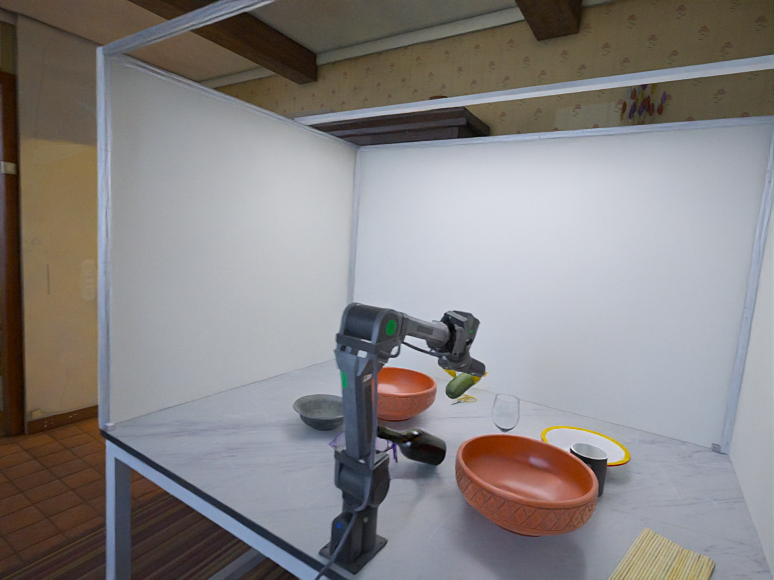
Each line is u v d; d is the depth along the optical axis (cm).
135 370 119.9
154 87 114.9
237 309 146.7
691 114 175.7
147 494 228.6
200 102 126.4
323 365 184.2
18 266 270.1
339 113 146.5
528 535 82.2
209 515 90.6
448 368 109.6
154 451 103.9
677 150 129.0
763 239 118.0
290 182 160.1
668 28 178.3
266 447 109.8
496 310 162.2
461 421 135.2
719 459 121.5
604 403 143.8
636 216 135.7
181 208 125.4
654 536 83.9
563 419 142.9
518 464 100.2
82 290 298.7
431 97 217.6
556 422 139.9
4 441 271.8
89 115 289.5
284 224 160.1
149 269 119.7
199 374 137.3
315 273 177.9
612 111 191.1
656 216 132.8
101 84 103.1
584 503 76.5
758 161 119.1
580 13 194.3
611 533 85.3
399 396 123.3
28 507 211.6
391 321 69.4
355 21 234.9
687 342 130.3
